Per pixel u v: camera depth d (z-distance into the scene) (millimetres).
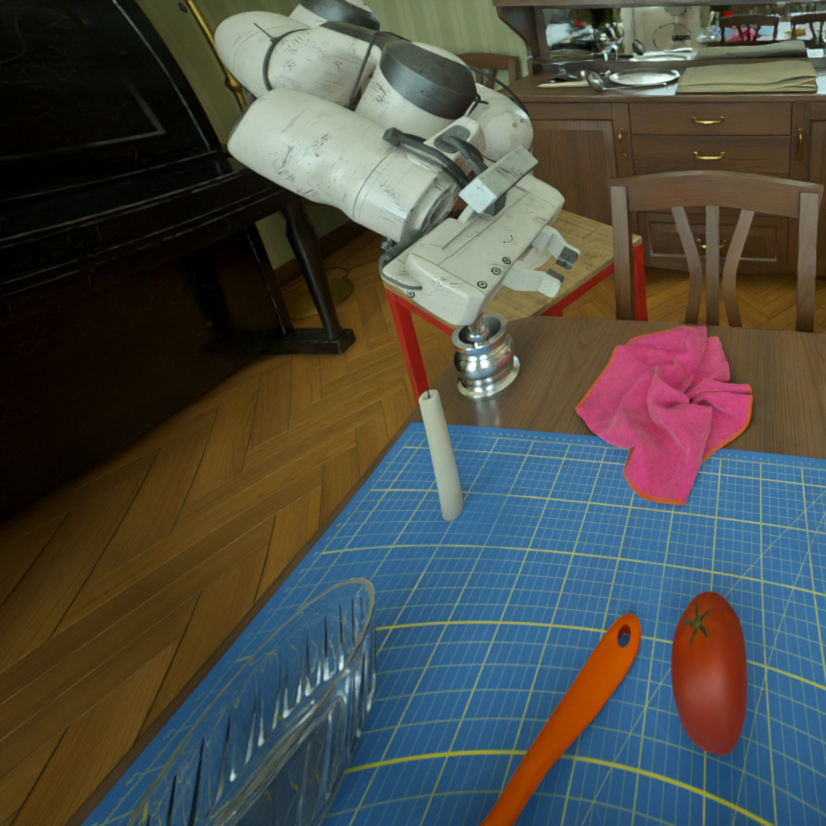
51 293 1335
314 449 1619
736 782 460
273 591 601
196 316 1767
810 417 718
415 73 536
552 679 501
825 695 487
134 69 1627
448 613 546
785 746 470
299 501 1493
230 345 1857
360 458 1569
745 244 2114
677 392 716
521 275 471
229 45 681
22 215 1390
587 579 552
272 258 2367
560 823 458
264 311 1941
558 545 581
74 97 1549
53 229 1325
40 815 1227
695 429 671
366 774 494
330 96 682
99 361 1627
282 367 1940
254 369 1951
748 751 468
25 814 1236
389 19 2487
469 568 572
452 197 521
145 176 1580
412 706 509
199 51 2114
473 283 424
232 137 466
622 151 2001
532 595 546
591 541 582
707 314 1056
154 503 1594
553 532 593
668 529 588
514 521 607
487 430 719
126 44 1619
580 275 1135
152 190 1478
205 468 1642
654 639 512
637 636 507
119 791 538
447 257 435
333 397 1785
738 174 995
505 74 2501
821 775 464
